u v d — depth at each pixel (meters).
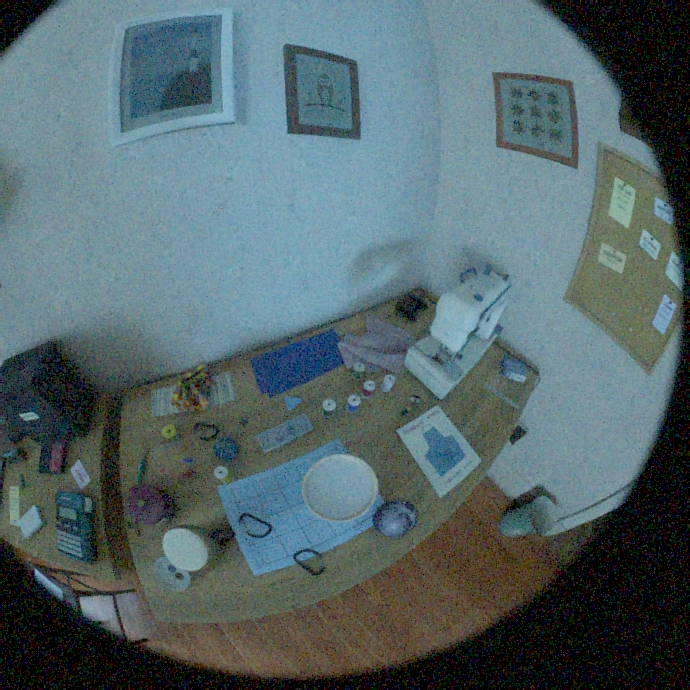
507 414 0.372
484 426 0.371
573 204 0.245
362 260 0.746
